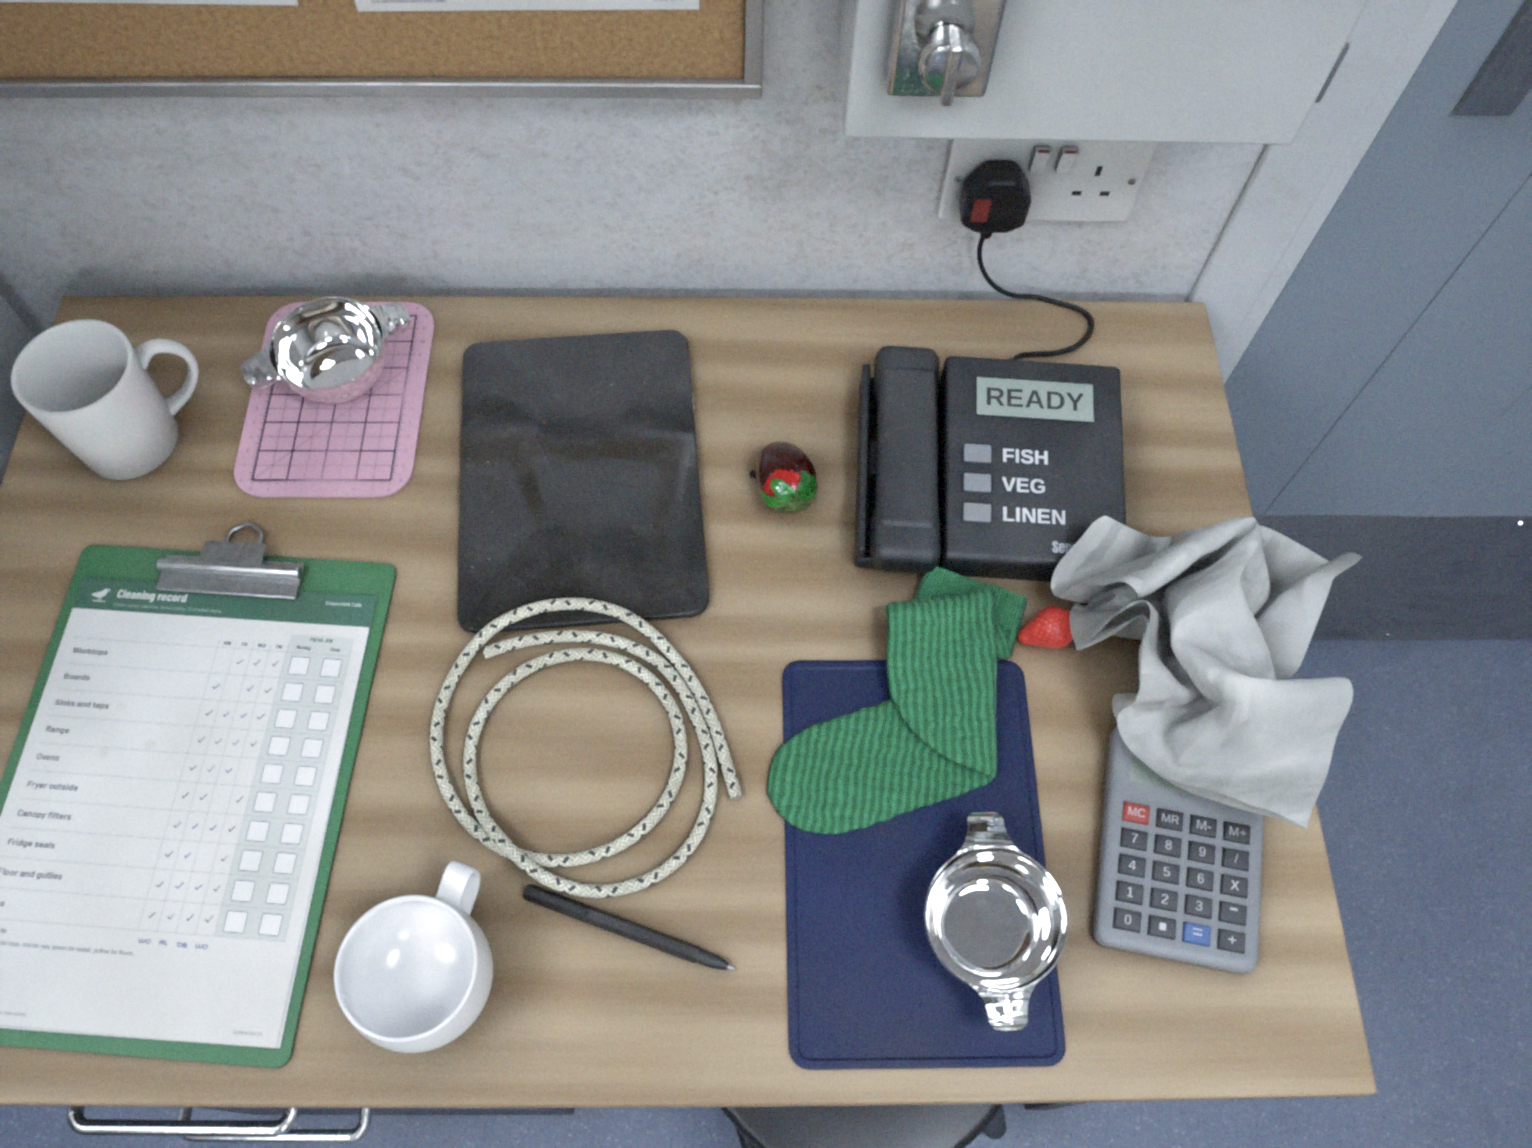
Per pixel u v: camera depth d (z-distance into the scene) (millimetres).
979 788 777
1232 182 877
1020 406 861
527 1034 704
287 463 875
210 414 896
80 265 944
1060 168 844
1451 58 779
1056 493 841
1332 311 1014
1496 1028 1429
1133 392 924
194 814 754
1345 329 1036
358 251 935
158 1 712
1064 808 773
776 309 952
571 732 789
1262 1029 714
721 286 978
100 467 850
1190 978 727
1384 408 1145
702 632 824
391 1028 691
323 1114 1282
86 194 875
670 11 726
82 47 741
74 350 837
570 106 810
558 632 813
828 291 984
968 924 736
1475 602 1541
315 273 957
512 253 940
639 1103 689
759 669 813
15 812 752
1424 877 1511
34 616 818
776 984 720
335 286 972
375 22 729
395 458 879
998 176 832
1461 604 1546
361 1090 688
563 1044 702
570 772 777
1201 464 895
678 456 879
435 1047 668
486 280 968
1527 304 1006
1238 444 1201
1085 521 835
